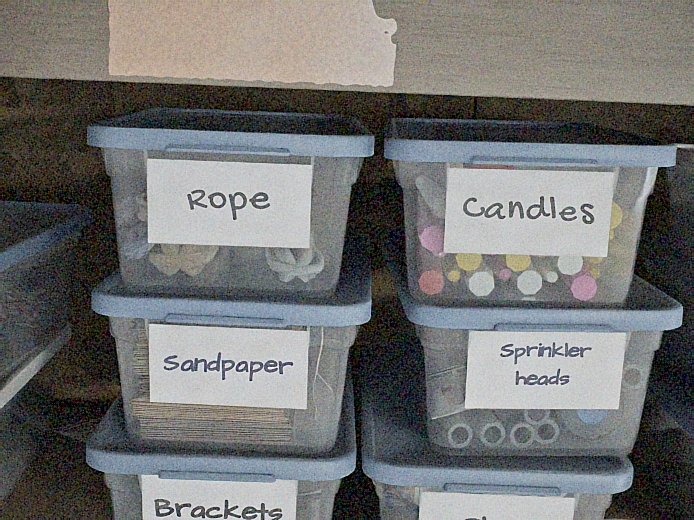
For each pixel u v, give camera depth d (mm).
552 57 653
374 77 655
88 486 956
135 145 678
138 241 729
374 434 793
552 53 652
